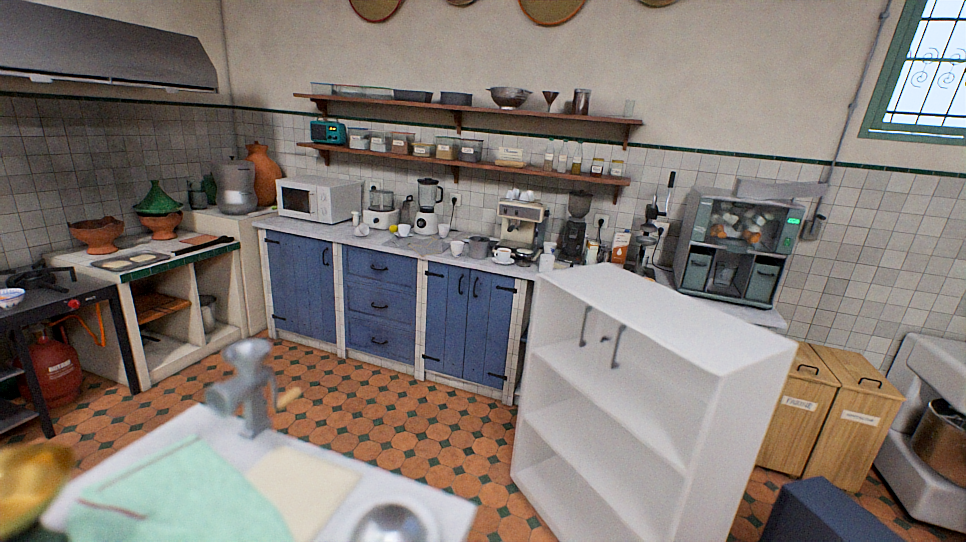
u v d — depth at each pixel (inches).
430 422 96.69
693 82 92.18
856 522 54.67
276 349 119.94
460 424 96.86
